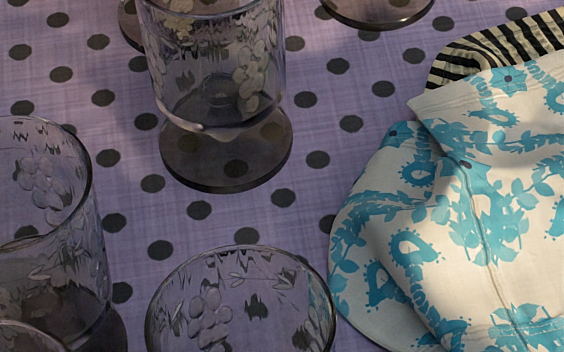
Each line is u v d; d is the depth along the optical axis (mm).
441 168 815
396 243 783
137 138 884
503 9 963
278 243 833
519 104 881
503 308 779
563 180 820
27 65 924
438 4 966
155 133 887
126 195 855
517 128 859
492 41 937
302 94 910
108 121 893
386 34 946
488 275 790
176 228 840
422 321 787
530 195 814
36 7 958
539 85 891
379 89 914
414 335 779
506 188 813
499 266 794
